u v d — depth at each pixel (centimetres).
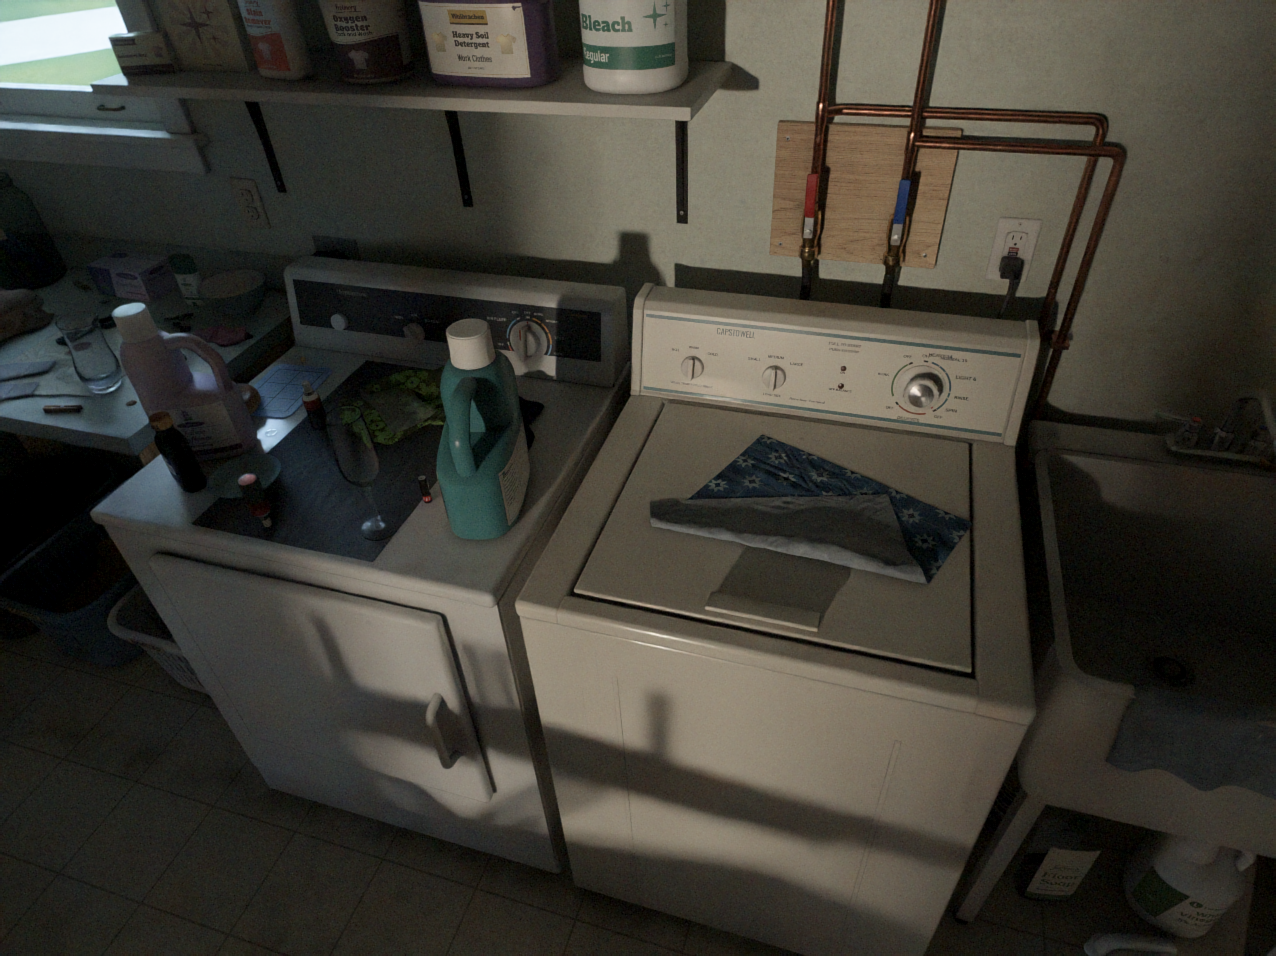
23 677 221.8
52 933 168.9
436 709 130.6
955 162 135.4
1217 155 123.9
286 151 172.6
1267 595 148.6
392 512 129.3
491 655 125.6
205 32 141.8
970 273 146.0
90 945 166.7
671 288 149.5
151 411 134.5
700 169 148.8
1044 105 126.5
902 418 140.3
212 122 173.6
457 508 118.9
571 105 119.8
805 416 145.1
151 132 177.7
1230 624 154.0
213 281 186.9
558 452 140.0
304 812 187.6
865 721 106.9
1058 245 138.6
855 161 138.1
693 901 156.5
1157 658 148.8
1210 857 148.6
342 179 172.8
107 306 192.2
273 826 185.3
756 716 113.3
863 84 132.2
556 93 124.0
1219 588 150.7
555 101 120.4
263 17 131.9
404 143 163.2
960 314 151.2
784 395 144.9
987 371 133.0
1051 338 145.3
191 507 132.4
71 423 153.4
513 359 159.2
